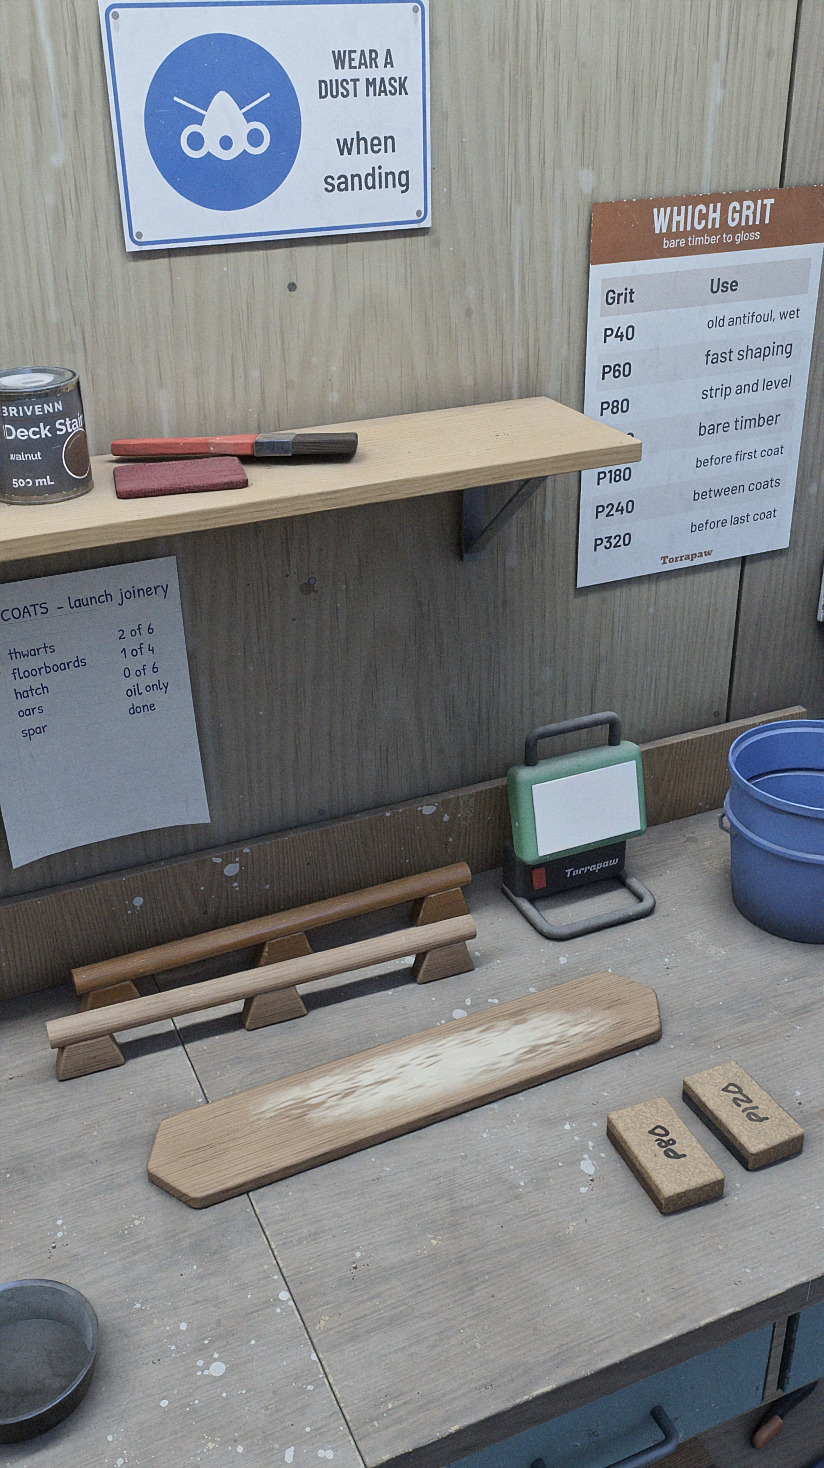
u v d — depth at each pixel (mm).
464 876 1573
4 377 1163
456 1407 1040
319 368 1340
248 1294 1135
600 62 1324
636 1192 1225
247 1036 1420
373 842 1592
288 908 1582
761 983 1482
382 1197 1225
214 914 1543
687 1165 1216
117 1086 1357
